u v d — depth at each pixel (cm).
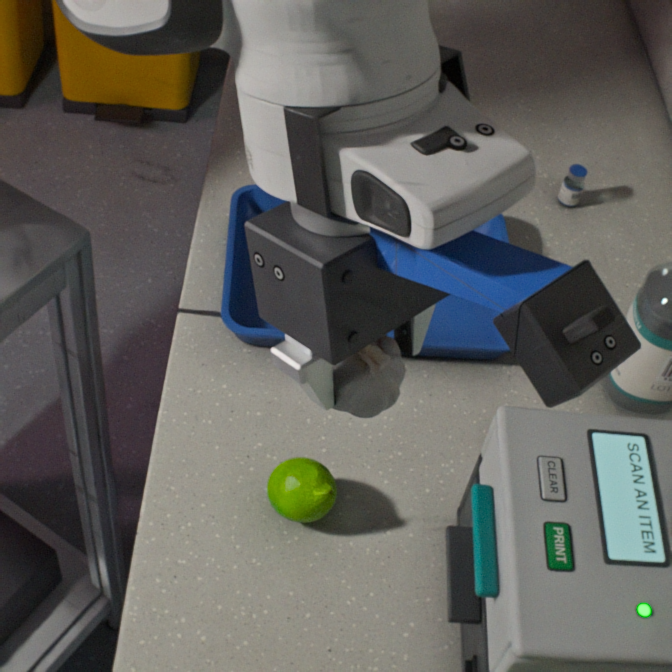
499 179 39.4
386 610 79.4
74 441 126.9
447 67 44.4
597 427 73.7
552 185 117.3
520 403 94.9
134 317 216.3
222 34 40.3
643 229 113.8
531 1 146.5
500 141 40.8
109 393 202.2
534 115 126.4
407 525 84.8
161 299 220.5
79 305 107.3
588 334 36.7
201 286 100.8
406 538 84.0
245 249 104.3
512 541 66.6
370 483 87.3
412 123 40.8
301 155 40.6
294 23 37.9
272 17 38.0
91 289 107.9
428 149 39.6
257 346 96.4
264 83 40.2
